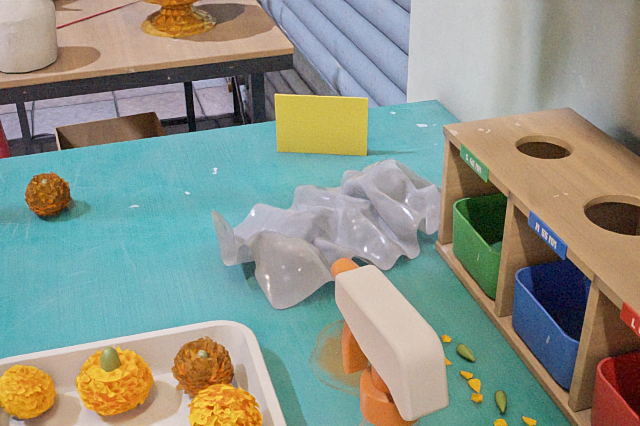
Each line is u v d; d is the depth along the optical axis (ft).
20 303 2.458
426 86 3.889
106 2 5.357
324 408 2.071
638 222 2.300
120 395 1.979
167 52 4.518
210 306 2.439
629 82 2.416
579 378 1.948
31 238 2.770
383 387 1.346
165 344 2.176
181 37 4.733
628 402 2.003
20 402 1.956
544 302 2.315
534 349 2.165
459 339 2.297
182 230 2.805
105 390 1.967
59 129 7.931
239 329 2.188
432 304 2.437
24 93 4.268
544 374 2.121
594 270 1.809
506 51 3.097
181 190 3.045
